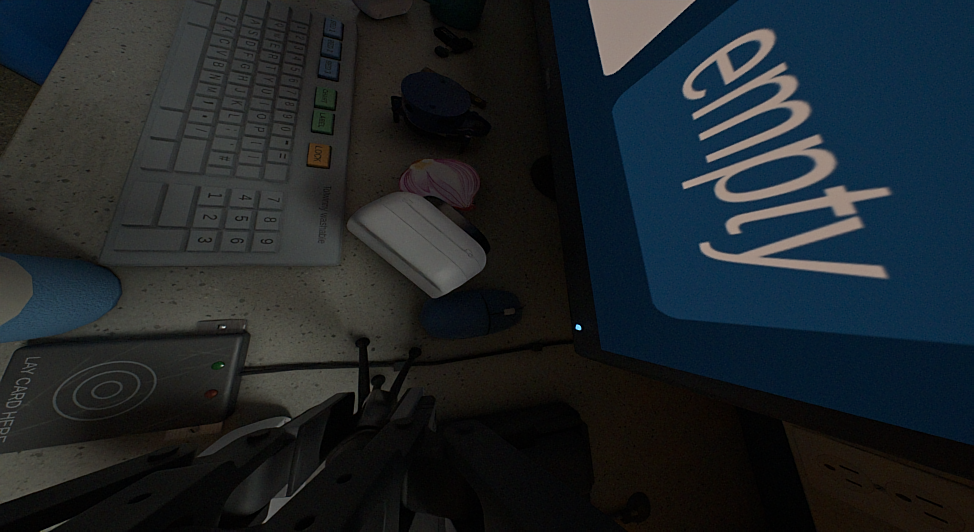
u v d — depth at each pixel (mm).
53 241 163
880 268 52
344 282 211
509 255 269
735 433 302
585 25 140
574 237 136
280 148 209
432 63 307
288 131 215
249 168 197
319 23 257
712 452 284
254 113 210
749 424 303
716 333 76
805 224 61
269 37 232
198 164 187
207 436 161
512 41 367
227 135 199
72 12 211
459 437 60
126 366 149
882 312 51
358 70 270
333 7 282
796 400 61
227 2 228
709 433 290
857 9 57
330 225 208
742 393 70
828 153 59
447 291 130
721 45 80
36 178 168
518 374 237
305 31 246
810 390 59
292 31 243
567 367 255
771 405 65
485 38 350
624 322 104
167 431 155
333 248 204
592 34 134
